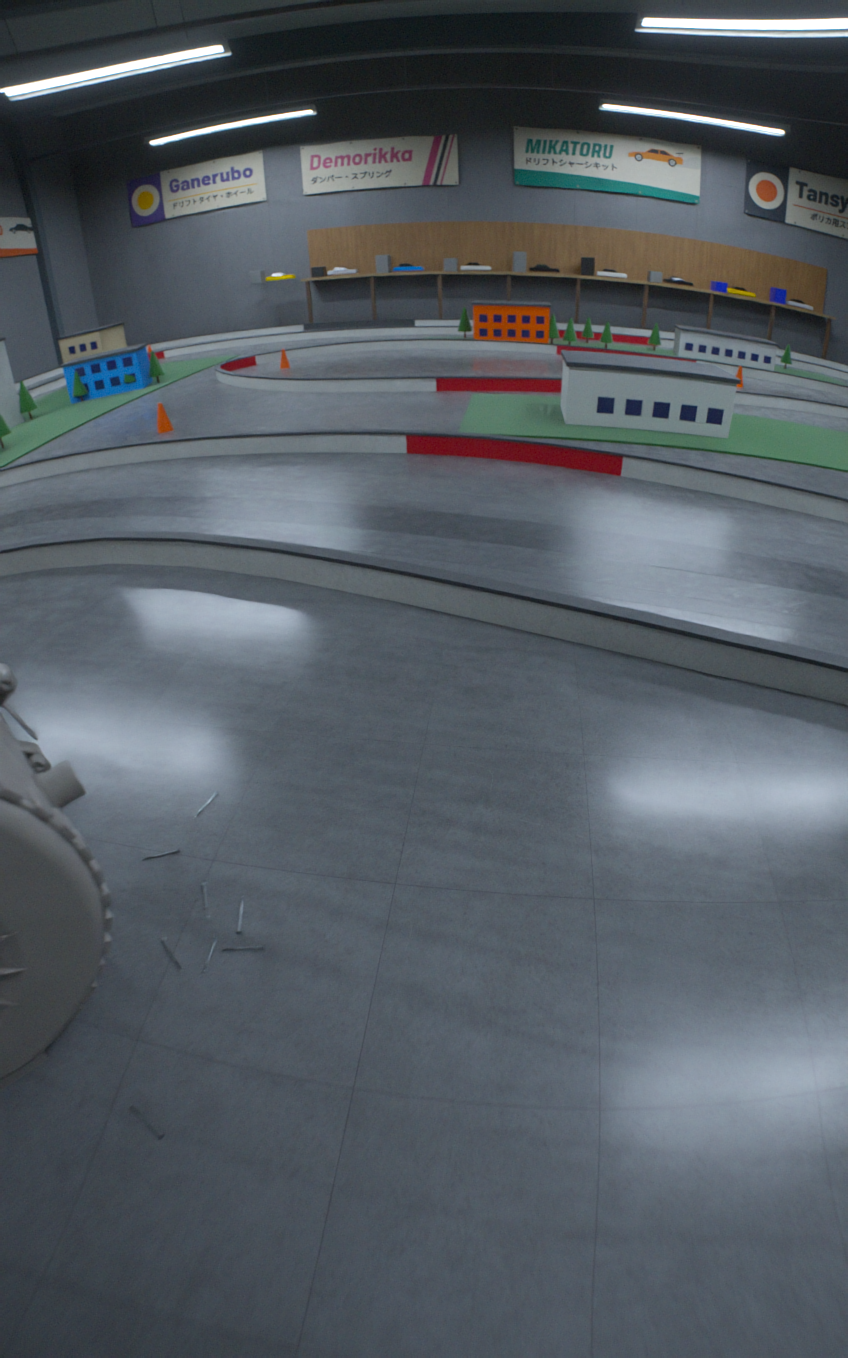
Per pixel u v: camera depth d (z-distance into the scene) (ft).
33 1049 1.908
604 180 20.886
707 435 9.248
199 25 10.809
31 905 1.711
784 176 18.928
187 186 22.321
